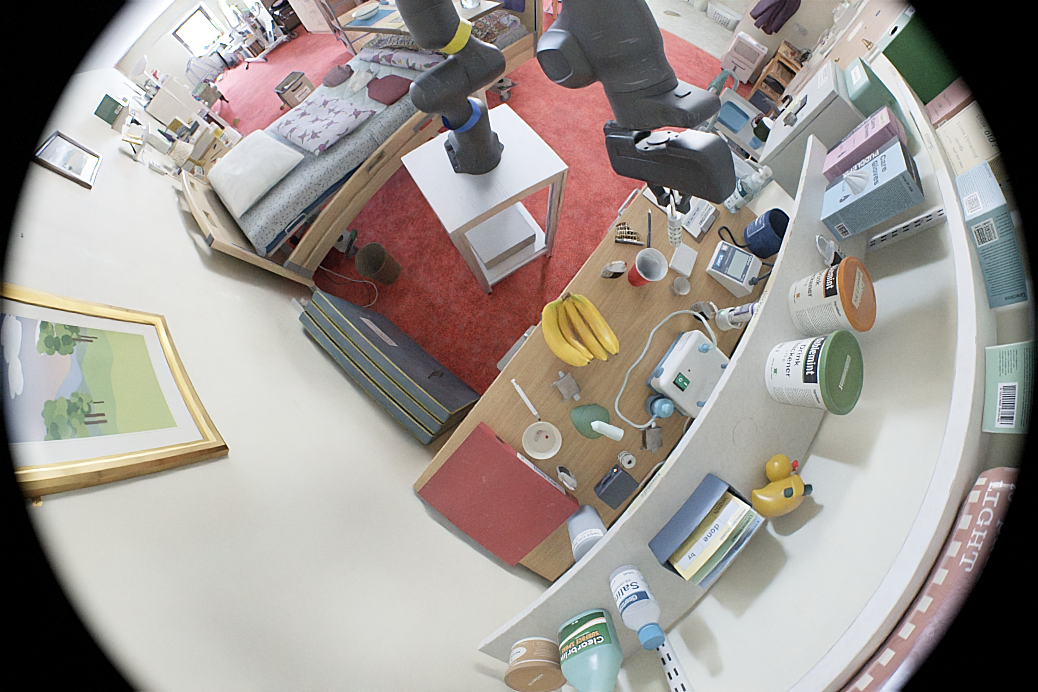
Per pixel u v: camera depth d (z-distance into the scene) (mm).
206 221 717
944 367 107
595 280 726
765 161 561
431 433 959
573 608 302
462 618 405
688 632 260
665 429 683
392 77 1079
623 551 309
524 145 849
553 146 1692
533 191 873
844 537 163
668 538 284
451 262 1646
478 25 1026
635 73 209
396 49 1058
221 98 1962
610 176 1654
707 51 1771
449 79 479
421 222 1681
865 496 168
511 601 525
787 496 246
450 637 346
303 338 994
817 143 348
